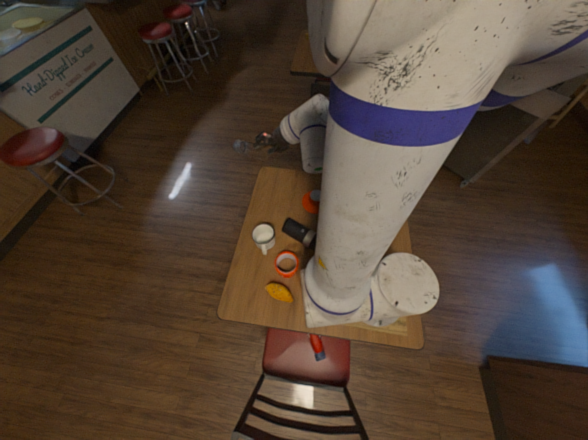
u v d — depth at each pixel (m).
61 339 1.373
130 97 2.522
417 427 1.161
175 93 2.749
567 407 0.853
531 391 0.989
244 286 0.811
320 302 0.452
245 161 2.150
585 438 0.791
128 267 1.608
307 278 0.483
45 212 1.853
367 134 0.154
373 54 0.113
